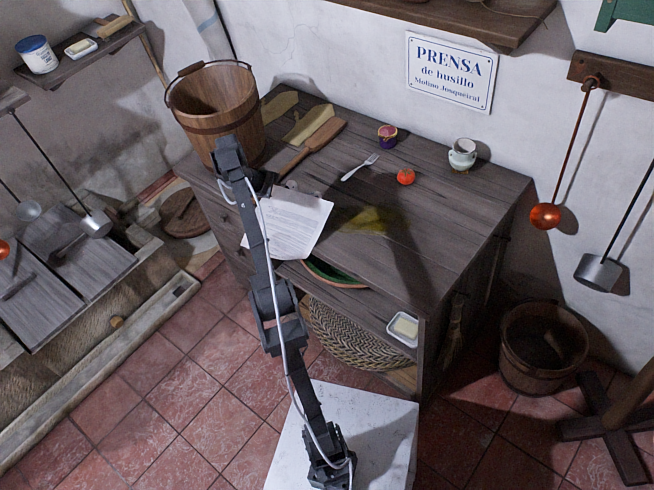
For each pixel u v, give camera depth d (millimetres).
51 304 2167
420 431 1897
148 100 2750
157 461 1960
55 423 2099
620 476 1711
